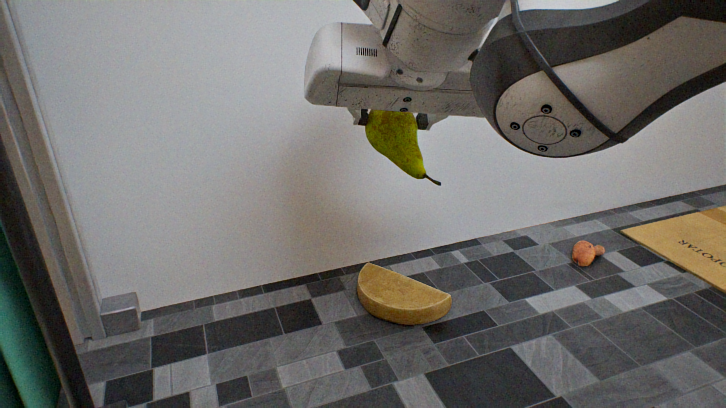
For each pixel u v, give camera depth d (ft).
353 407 1.722
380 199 2.403
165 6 1.736
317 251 2.397
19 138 1.654
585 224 2.882
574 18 0.799
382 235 2.500
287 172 2.166
